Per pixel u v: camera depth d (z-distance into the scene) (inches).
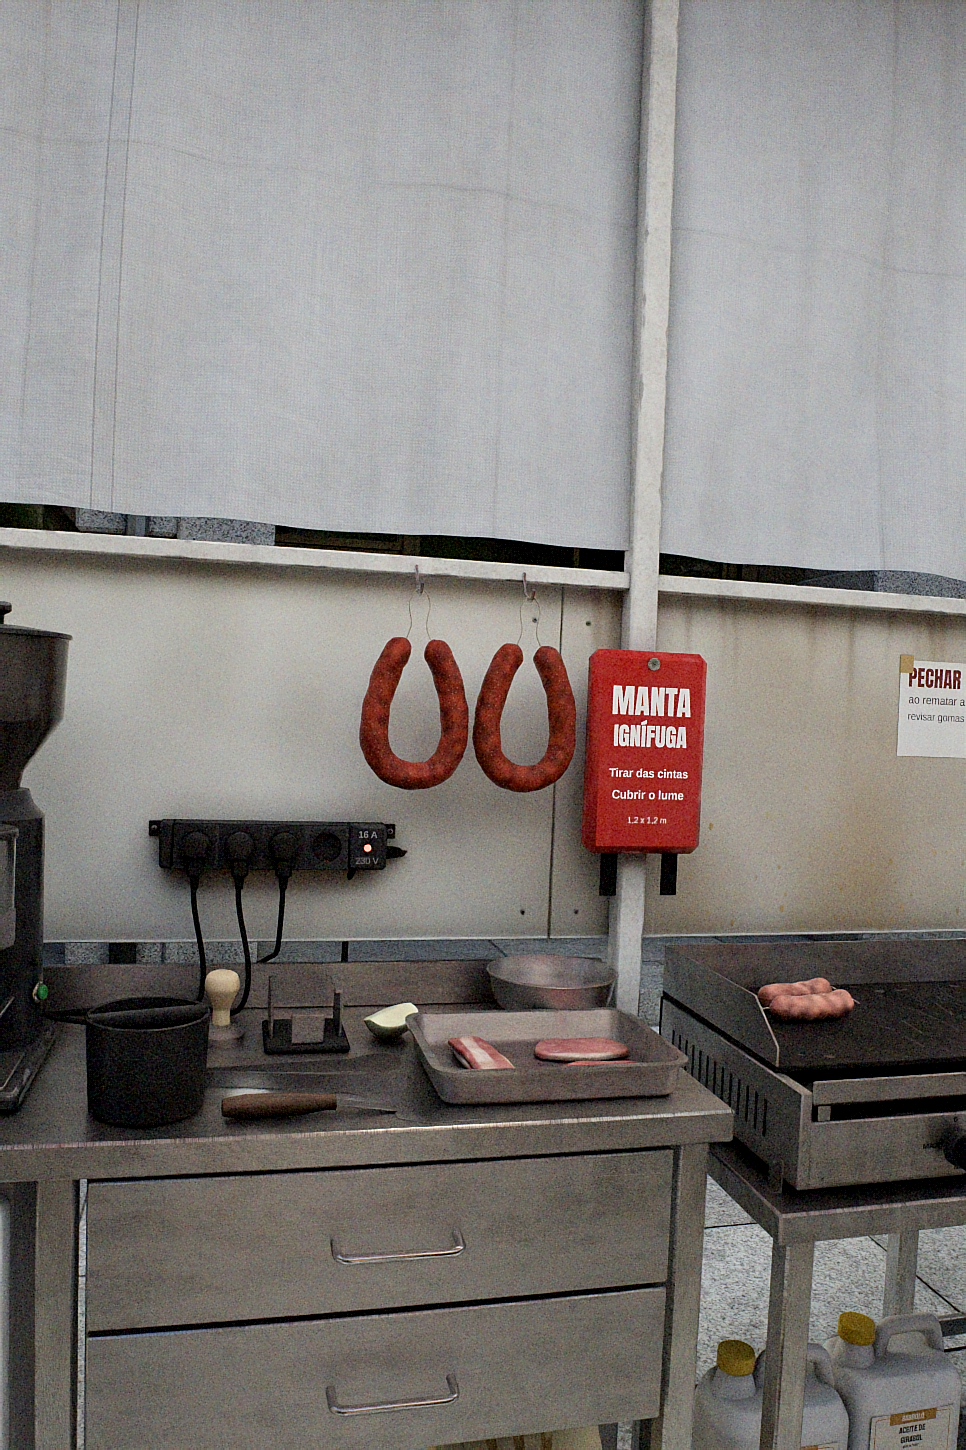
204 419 53.02
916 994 60.21
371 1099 42.32
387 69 55.17
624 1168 41.66
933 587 180.57
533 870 58.29
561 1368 41.26
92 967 52.29
